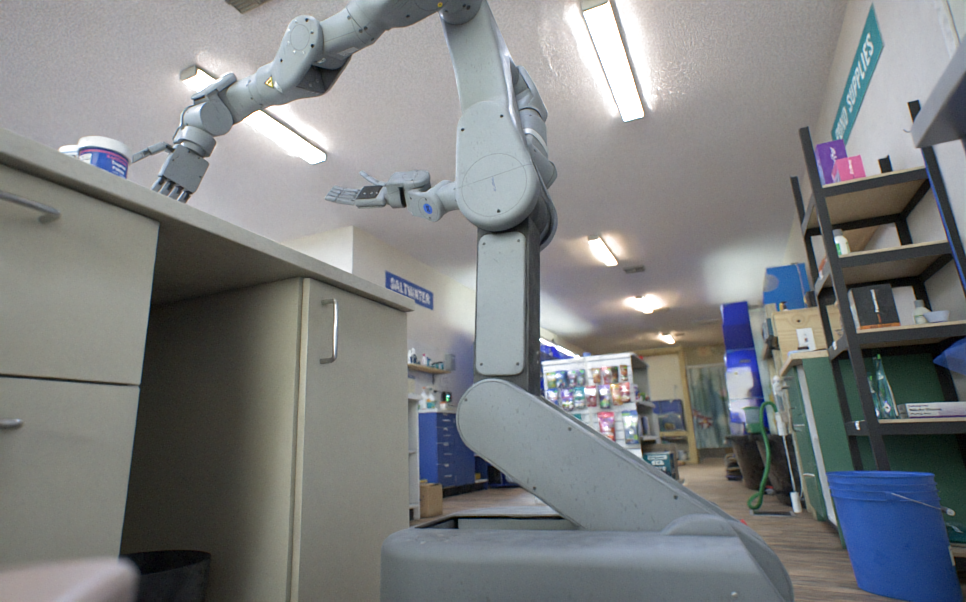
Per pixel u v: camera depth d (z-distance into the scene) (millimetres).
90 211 781
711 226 6173
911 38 2323
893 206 2644
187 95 3603
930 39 2161
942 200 2217
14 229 693
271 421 1126
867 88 2937
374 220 5686
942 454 2475
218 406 1200
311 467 1100
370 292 1338
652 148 4472
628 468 848
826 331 2746
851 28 3051
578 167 4742
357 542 1190
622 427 4723
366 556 1210
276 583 1031
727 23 3148
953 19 1975
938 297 2471
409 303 1498
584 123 4088
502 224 1020
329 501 1131
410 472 4207
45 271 717
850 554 1931
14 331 676
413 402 4335
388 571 802
